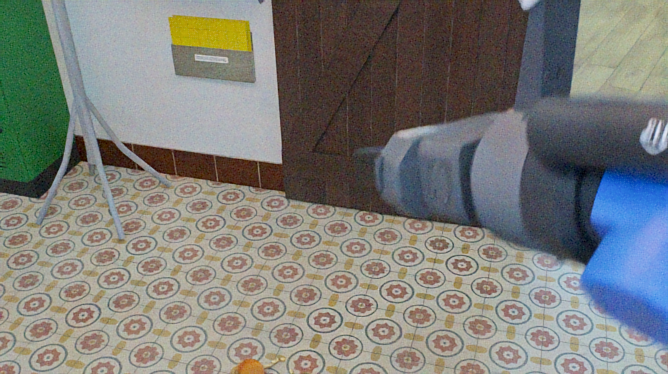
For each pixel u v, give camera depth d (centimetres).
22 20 266.8
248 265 252.6
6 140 273.9
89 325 227.9
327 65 245.6
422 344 218.2
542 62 36.9
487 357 213.0
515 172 36.6
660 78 381.5
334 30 239.3
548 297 235.0
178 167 302.3
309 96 256.5
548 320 225.7
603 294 30.7
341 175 269.9
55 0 235.6
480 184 39.2
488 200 38.8
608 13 471.5
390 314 229.9
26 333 225.1
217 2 254.4
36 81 280.1
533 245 37.7
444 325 225.0
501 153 37.9
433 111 245.4
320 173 272.3
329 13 236.4
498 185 37.8
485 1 218.9
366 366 211.1
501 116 40.0
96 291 242.1
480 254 255.2
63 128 301.6
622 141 28.6
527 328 223.0
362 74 245.4
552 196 34.2
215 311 232.7
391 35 234.3
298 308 233.2
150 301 237.3
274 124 276.8
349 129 259.4
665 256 28.1
